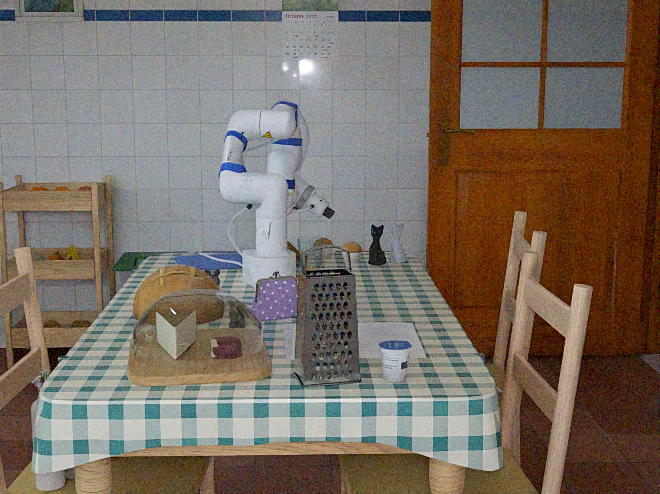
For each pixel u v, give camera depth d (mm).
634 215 4221
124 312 2150
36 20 4192
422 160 4375
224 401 1581
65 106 4281
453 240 4218
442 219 4198
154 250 4415
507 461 2062
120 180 4350
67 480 1965
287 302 2092
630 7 4058
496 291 4270
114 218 4382
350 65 4286
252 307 2072
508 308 2628
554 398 1813
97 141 4314
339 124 4333
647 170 4185
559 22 4072
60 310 4454
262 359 1742
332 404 1585
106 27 4222
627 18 4074
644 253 4304
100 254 4090
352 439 1592
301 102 4310
